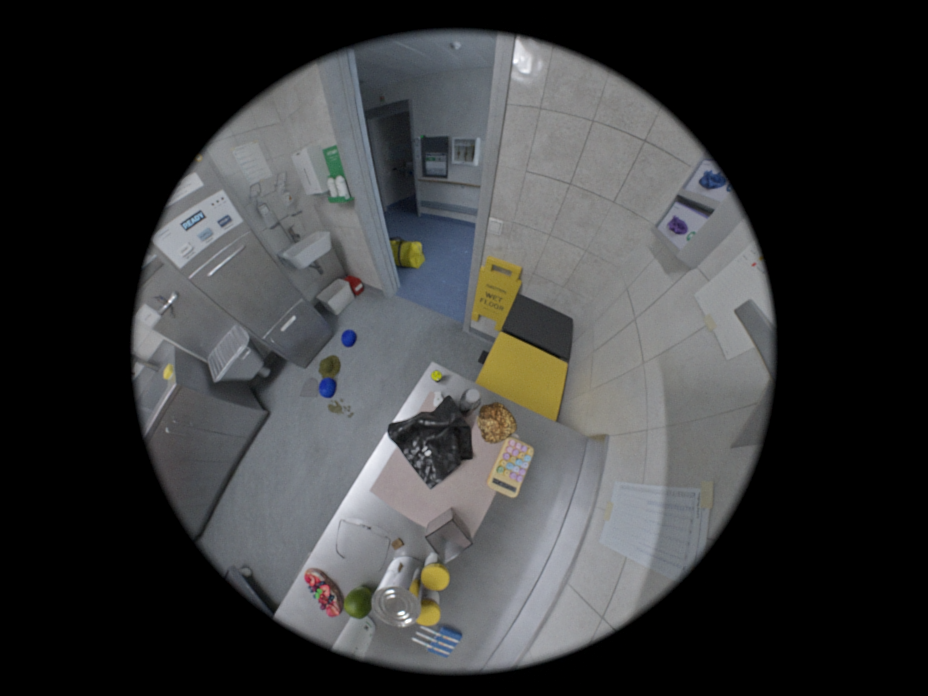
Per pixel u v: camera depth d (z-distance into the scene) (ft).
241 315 2.388
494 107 1.132
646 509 0.550
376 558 0.886
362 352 5.165
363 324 5.721
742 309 0.173
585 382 2.046
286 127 1.726
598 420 1.467
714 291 0.545
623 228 1.589
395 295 6.466
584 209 1.718
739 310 0.183
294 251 3.878
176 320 1.646
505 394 2.239
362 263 5.331
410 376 4.837
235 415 2.719
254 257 2.199
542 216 2.114
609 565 0.503
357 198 3.159
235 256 1.852
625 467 0.883
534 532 1.030
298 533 2.440
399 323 5.770
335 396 4.411
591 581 0.508
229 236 1.609
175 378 1.379
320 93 1.151
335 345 5.260
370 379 4.734
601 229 1.785
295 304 3.616
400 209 12.102
